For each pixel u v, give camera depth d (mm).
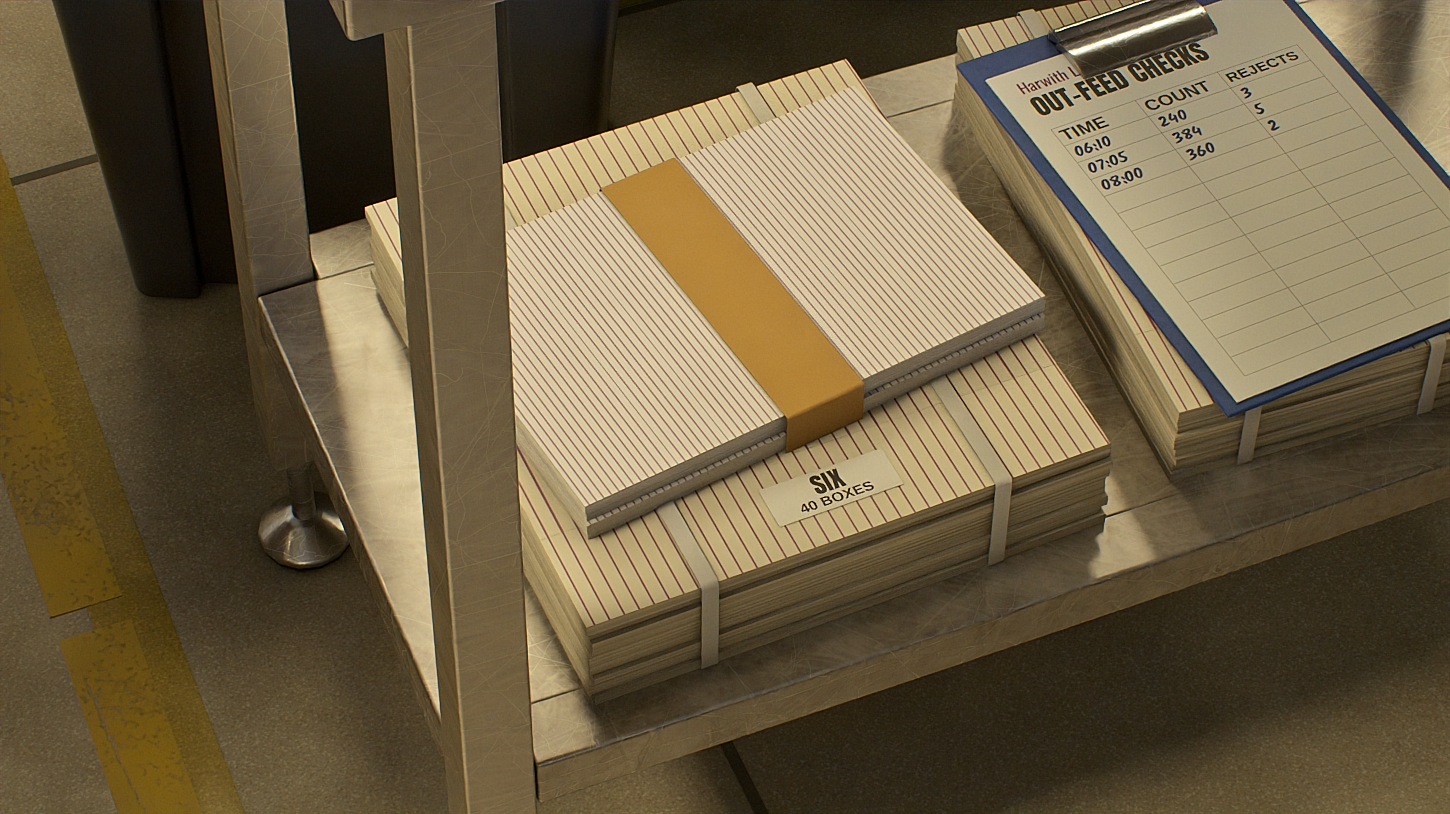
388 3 1358
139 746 2134
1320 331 1958
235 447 2304
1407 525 2273
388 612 1901
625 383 1878
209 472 2288
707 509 1855
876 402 1904
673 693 1857
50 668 2175
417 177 1484
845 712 2163
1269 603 2227
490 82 1460
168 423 2317
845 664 1873
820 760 2138
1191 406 1924
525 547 1887
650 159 2036
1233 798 2122
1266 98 2089
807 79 2085
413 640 1878
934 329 1909
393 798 2113
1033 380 1922
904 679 1903
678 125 2056
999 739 2151
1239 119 2076
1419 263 1996
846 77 2086
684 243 1949
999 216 2105
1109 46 2108
